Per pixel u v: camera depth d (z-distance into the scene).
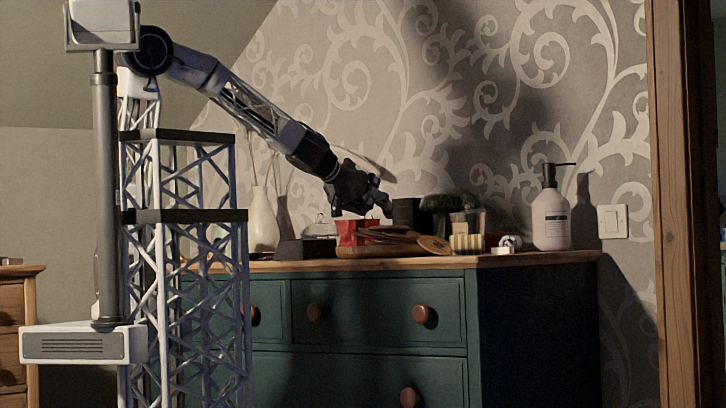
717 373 3.717
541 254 3.638
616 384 3.839
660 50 3.725
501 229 4.075
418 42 4.264
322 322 3.802
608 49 3.847
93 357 3.182
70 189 4.566
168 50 3.362
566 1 3.931
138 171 3.320
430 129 4.237
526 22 4.016
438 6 4.215
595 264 3.844
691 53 3.714
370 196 3.672
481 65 4.117
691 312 3.675
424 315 3.537
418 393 3.591
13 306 3.874
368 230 3.831
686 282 3.681
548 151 3.972
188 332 3.478
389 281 3.657
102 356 3.170
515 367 3.574
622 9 3.819
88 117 4.579
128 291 3.254
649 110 3.739
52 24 4.175
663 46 3.719
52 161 4.522
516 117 4.040
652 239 3.766
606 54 3.851
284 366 3.893
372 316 3.691
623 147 3.820
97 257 3.194
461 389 3.509
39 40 4.197
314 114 4.535
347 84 4.445
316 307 3.770
